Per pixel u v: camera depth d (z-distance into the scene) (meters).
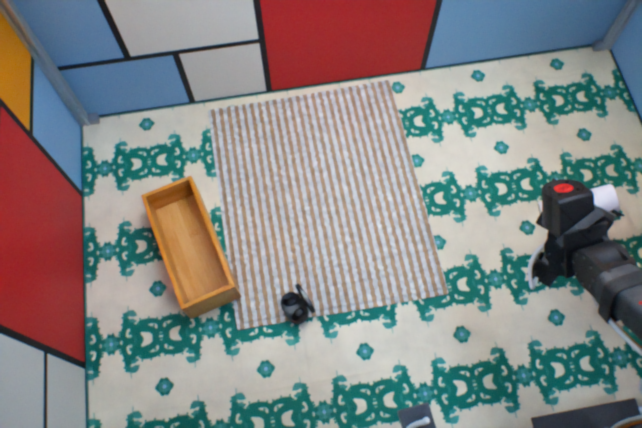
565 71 1.376
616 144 1.302
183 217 1.221
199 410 1.088
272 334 1.142
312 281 1.178
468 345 1.134
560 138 1.308
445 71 1.376
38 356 0.925
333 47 1.249
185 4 1.069
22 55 1.051
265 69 1.277
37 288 0.961
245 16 1.122
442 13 1.210
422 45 1.294
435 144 1.302
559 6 1.253
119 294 1.172
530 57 1.392
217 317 1.154
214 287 1.162
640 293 0.774
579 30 1.342
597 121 1.325
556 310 1.160
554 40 1.361
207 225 1.141
